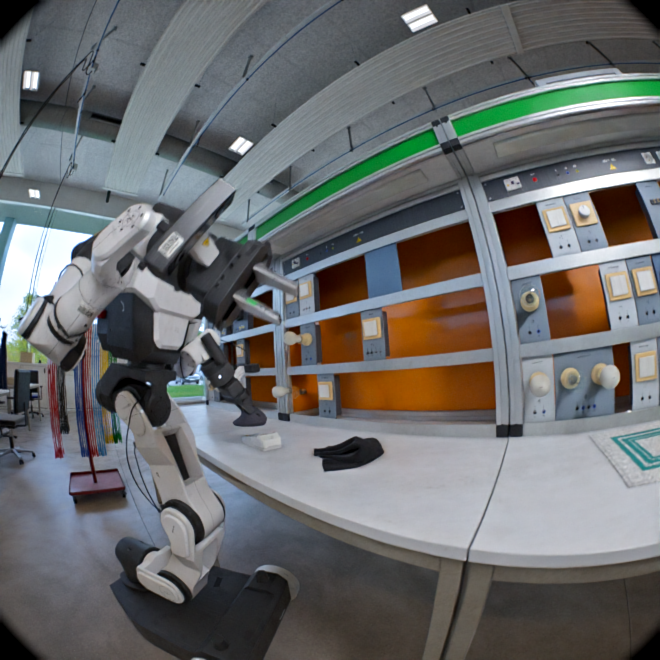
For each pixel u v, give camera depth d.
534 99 0.450
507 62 2.810
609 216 0.603
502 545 0.230
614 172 0.424
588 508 0.219
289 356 1.366
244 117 4.694
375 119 5.100
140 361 0.571
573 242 0.564
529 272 0.658
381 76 3.180
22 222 4.362
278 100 4.361
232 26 1.948
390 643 0.471
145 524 1.142
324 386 1.153
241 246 0.307
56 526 0.724
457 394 1.024
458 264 1.053
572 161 0.523
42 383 3.922
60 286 0.322
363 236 1.075
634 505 0.160
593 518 0.193
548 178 0.591
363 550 1.104
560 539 0.191
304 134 4.629
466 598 0.227
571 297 0.737
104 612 0.358
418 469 0.566
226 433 1.031
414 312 1.182
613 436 0.394
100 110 3.011
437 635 0.231
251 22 2.333
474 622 0.204
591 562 0.132
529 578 0.182
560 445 0.485
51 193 4.280
